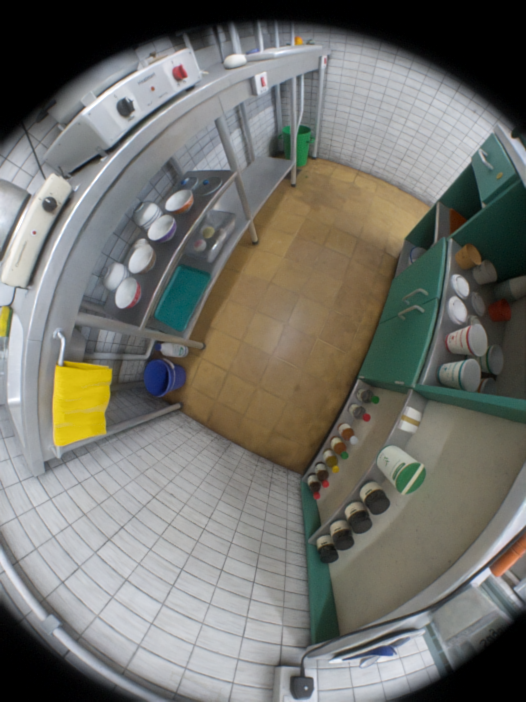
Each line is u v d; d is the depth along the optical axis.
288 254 0.918
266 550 0.399
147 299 0.480
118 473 0.409
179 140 0.192
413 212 0.768
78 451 0.364
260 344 0.959
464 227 0.242
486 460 0.153
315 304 0.913
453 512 0.164
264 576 0.306
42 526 0.123
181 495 0.481
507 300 0.248
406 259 0.714
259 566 0.335
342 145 0.642
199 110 0.148
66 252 0.162
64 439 0.255
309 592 0.264
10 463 0.148
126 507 0.326
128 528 0.275
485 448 0.165
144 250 0.441
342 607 0.200
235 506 0.546
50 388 0.235
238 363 0.979
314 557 0.386
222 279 0.974
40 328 0.172
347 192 0.835
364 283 0.868
